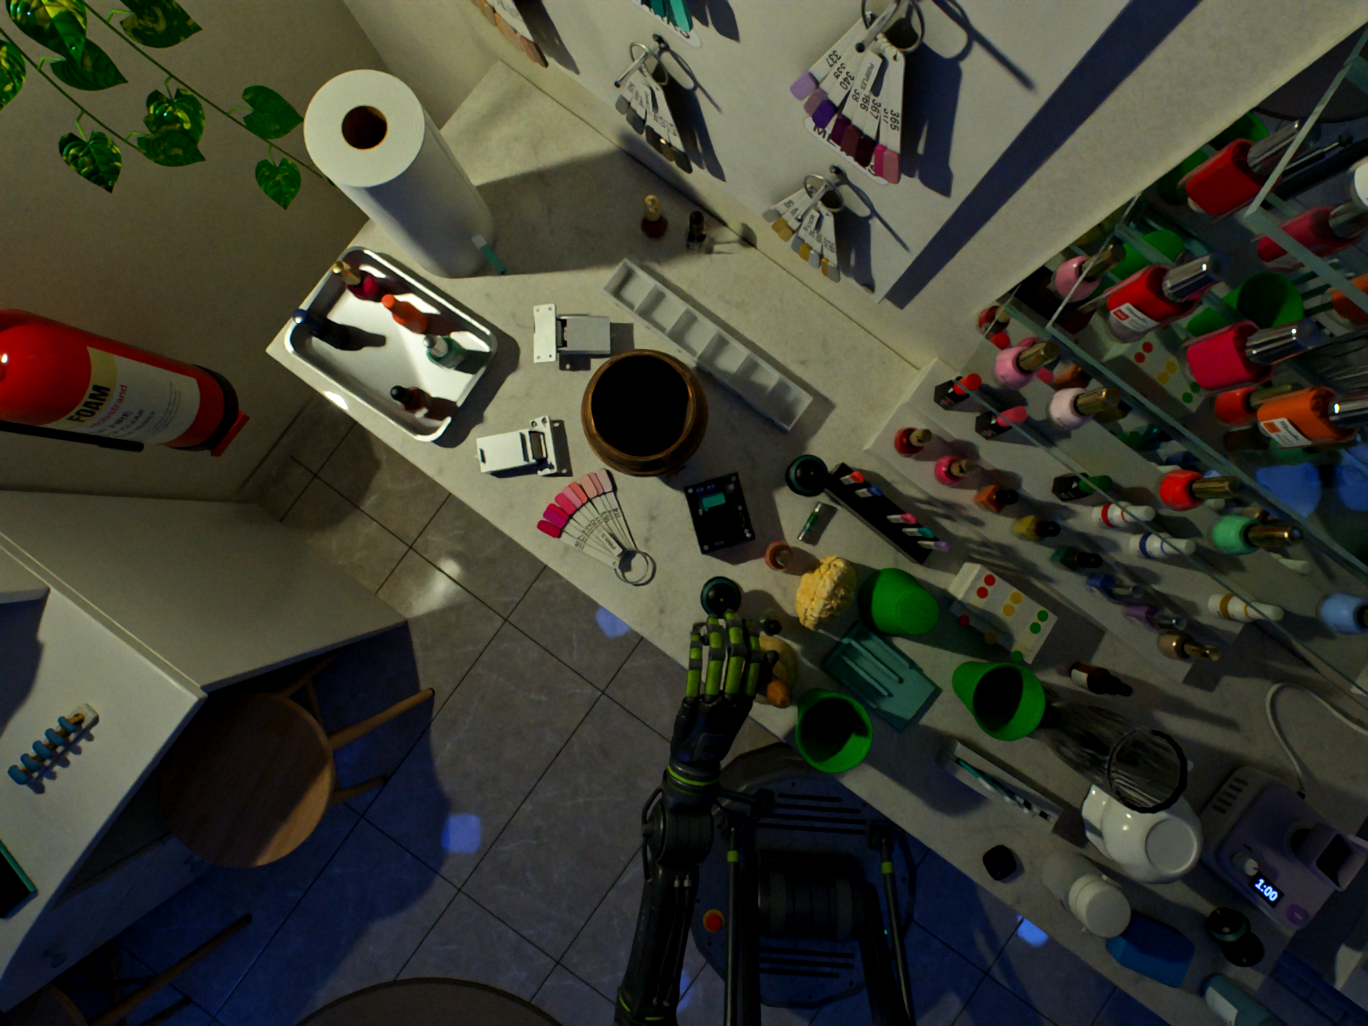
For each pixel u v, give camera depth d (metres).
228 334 1.263
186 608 1.092
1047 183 0.454
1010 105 0.395
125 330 1.071
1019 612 0.792
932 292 0.673
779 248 0.812
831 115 0.476
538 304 0.835
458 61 0.953
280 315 1.350
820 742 0.775
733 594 0.776
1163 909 0.826
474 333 0.827
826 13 0.425
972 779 0.791
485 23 0.793
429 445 0.820
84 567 1.010
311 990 1.605
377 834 1.632
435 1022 1.608
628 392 0.824
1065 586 0.813
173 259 1.066
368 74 0.609
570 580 0.818
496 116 0.846
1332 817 0.841
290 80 1.048
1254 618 0.728
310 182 1.207
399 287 0.828
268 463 1.612
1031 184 0.464
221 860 1.188
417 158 0.609
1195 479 0.557
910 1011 1.175
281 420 1.566
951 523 0.841
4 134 0.768
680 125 0.667
